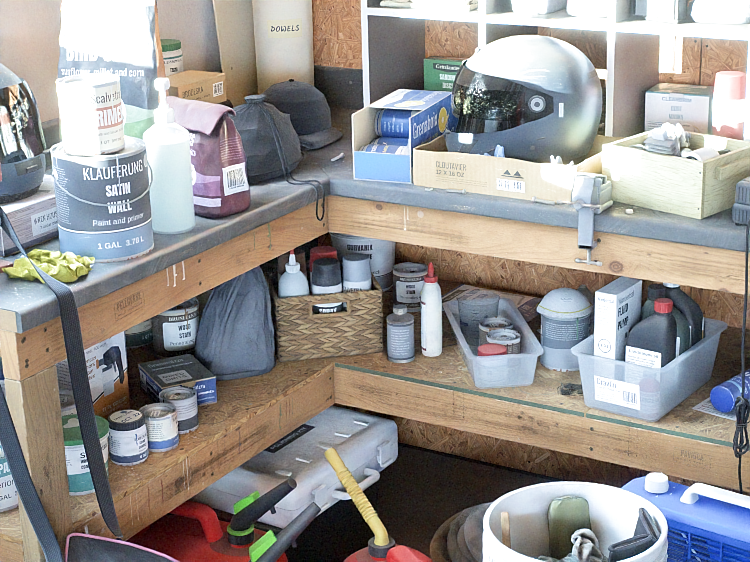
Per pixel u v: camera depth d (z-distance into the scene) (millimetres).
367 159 3170
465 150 3071
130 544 2646
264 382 3271
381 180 3174
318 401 3341
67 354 2557
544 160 3045
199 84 3428
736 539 2564
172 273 2820
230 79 3812
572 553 2522
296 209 3117
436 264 3897
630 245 2914
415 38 3611
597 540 2606
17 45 3243
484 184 3056
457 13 3288
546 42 3039
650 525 2486
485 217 3063
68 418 2835
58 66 3192
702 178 2828
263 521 3200
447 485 3892
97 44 3166
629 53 3201
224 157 2915
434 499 3819
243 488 3201
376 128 3266
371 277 3456
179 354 3390
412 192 3113
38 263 2641
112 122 2658
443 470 3976
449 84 3571
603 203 2927
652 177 2908
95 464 2639
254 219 2990
